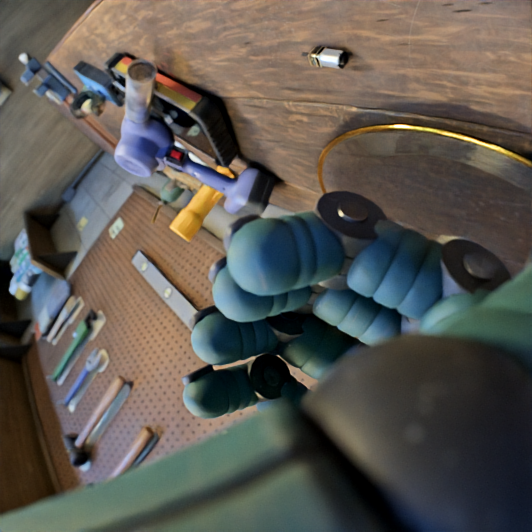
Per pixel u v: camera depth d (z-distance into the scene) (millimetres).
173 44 333
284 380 80
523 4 110
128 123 420
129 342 949
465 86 170
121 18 343
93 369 956
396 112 231
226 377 74
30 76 830
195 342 70
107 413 823
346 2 170
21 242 1645
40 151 1803
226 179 499
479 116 181
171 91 394
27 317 1433
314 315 82
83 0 1683
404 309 56
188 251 1055
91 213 1665
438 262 53
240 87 335
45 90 878
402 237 57
